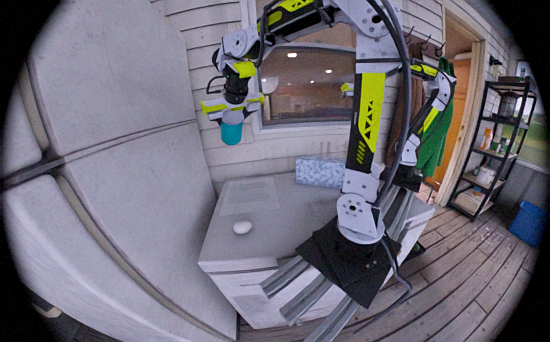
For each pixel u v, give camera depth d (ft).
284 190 2.017
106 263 0.483
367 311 2.264
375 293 0.631
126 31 0.600
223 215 1.610
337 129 2.596
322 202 1.696
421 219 1.265
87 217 0.461
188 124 1.754
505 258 1.803
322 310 2.031
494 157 2.540
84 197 0.445
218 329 1.430
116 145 0.672
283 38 0.716
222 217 1.578
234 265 1.083
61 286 0.355
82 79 0.399
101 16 0.388
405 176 1.712
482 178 3.073
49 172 0.348
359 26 0.390
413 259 3.041
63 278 0.316
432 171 2.627
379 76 0.435
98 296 0.389
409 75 0.374
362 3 0.340
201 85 1.968
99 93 0.516
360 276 0.709
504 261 1.759
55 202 0.303
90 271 0.385
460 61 3.193
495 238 2.452
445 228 3.592
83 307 0.491
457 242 2.973
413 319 1.810
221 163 2.551
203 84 1.967
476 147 3.315
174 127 1.409
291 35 0.718
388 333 1.756
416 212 1.286
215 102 1.144
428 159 2.640
